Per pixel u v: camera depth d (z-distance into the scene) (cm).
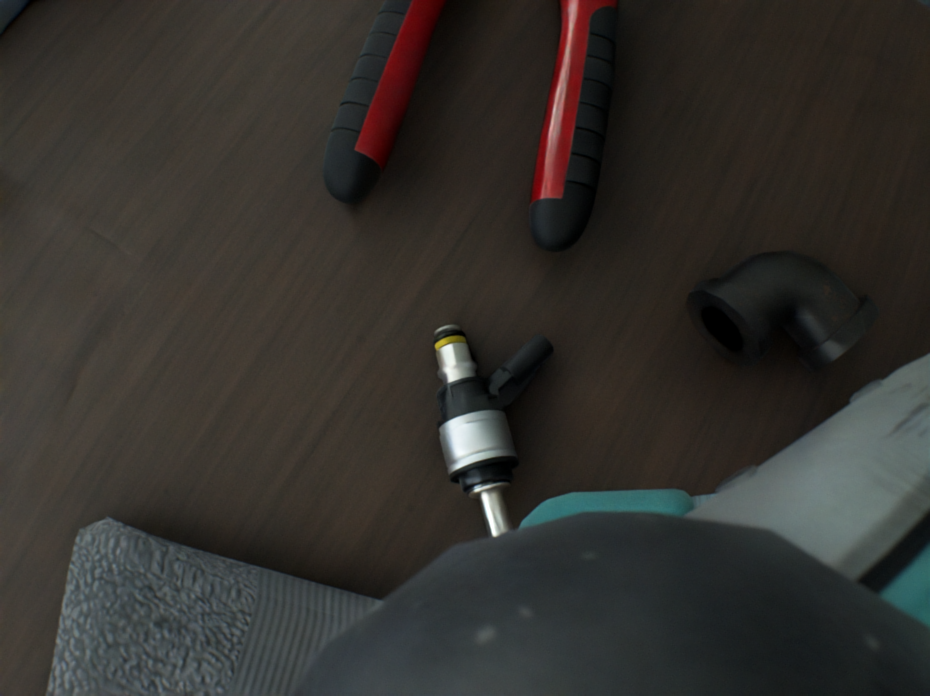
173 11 25.1
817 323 20.8
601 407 22.3
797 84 25.5
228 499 21.2
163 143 23.8
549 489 21.7
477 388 20.7
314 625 19.0
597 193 24.0
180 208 23.2
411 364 22.4
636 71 25.2
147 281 22.6
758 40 25.9
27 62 24.4
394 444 21.8
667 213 23.9
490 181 23.9
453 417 20.5
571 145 21.8
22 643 19.8
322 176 23.7
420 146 24.1
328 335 22.5
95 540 19.6
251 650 18.6
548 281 23.2
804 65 25.7
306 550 20.9
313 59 24.8
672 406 22.4
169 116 24.0
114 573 19.0
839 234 24.1
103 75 24.4
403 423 21.9
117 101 24.1
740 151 24.7
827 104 25.4
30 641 19.8
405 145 24.1
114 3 25.1
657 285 23.3
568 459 21.9
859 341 23.2
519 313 22.9
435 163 24.0
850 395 22.7
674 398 22.5
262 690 18.3
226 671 18.4
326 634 19.0
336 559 20.9
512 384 21.5
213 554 19.8
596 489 21.7
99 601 18.8
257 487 21.3
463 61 25.0
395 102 22.1
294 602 19.2
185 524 20.9
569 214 21.3
